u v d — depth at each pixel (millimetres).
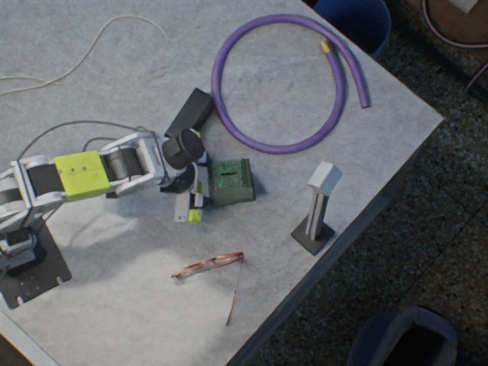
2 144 2037
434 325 2390
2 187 1642
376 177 2007
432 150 2863
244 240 1984
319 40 2074
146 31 2086
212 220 1994
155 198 2006
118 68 2069
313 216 1809
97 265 1978
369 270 2789
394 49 2933
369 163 2014
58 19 2095
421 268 2788
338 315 2763
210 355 1935
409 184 2842
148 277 1971
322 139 2027
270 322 2554
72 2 2103
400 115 2035
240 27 2067
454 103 2893
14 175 1664
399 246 2803
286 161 2018
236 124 2037
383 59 2927
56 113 2050
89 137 2037
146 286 1967
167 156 1757
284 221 1991
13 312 1960
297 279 1964
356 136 2027
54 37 2087
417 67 2919
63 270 1967
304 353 2742
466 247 2799
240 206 1999
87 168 1682
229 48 2061
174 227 1992
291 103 2045
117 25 2090
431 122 2030
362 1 2762
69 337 1947
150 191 2009
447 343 2582
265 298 1957
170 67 2067
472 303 2764
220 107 2028
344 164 2014
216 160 2021
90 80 2064
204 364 1931
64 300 1964
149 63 2070
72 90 2060
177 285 1966
